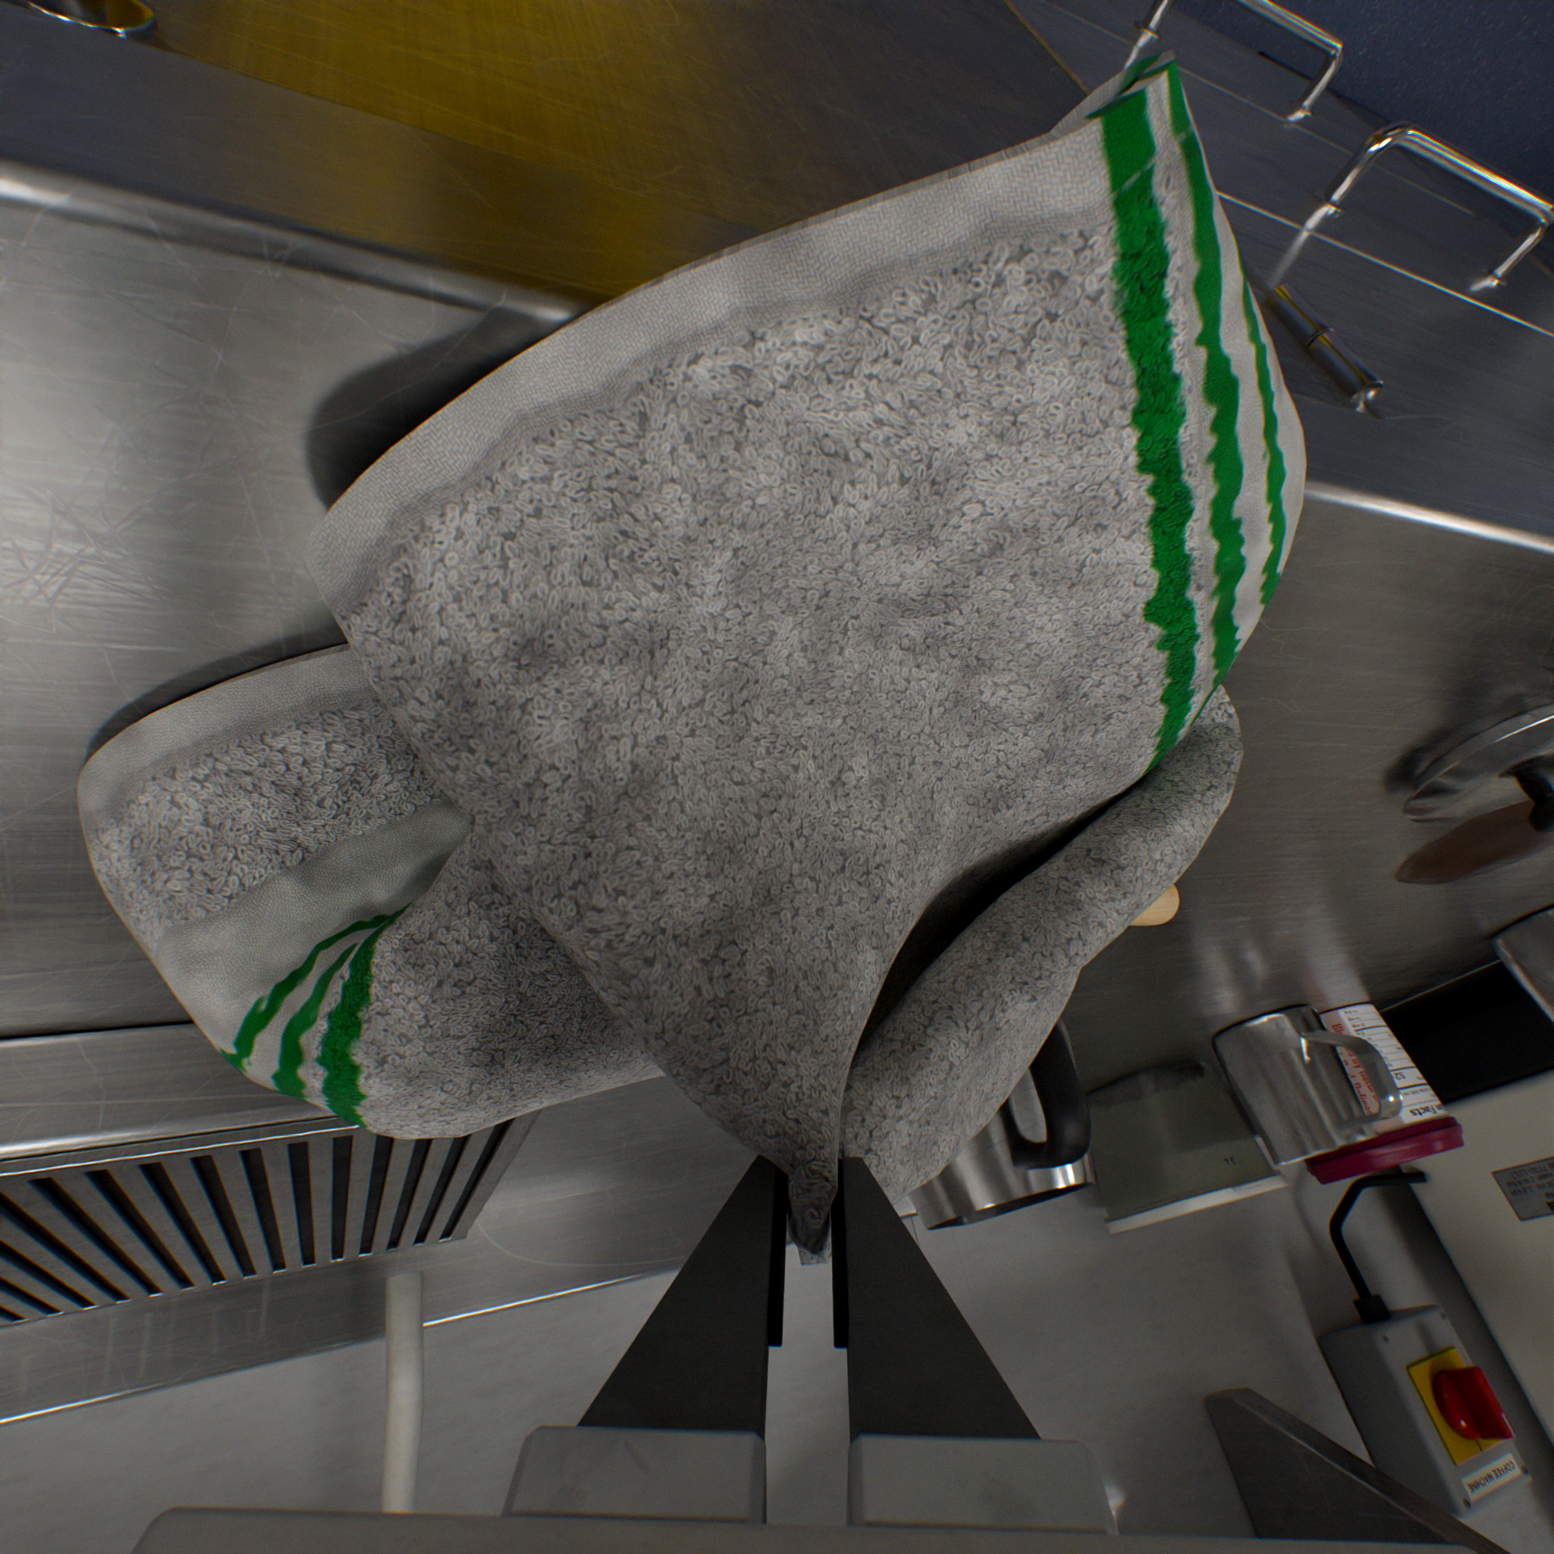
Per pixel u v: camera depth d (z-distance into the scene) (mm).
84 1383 494
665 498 129
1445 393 364
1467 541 210
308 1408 539
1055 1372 713
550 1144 496
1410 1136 668
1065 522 138
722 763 146
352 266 107
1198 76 603
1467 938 610
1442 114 1074
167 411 116
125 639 144
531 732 130
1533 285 632
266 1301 542
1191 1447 720
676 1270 640
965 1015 172
